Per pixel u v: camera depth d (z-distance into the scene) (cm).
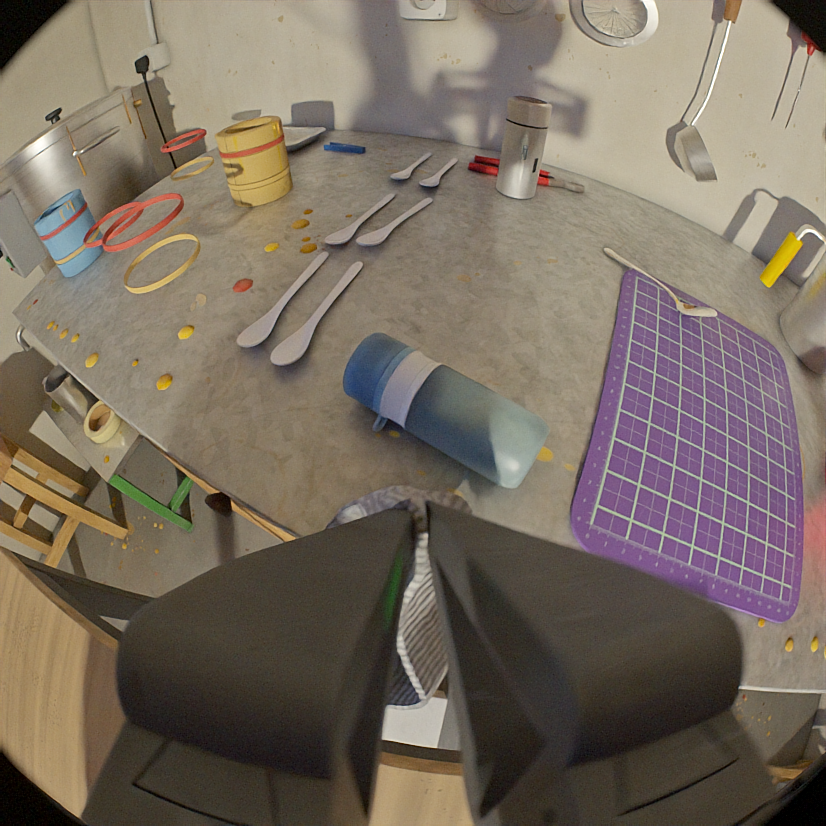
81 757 8.0
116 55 44.8
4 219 32.8
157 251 35.6
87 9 27.9
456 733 62.7
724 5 14.7
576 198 42.2
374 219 36.8
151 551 94.8
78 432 71.9
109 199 48.6
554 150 46.5
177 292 31.0
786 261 26.5
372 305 29.5
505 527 6.6
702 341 28.5
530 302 30.1
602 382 25.9
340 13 36.4
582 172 47.4
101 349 27.3
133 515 100.4
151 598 32.1
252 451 22.5
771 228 36.0
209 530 100.4
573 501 20.8
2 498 68.9
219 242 35.4
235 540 99.4
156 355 26.8
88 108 32.8
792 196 30.0
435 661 9.7
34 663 10.4
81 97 49.1
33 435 80.1
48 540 90.4
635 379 25.7
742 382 26.1
